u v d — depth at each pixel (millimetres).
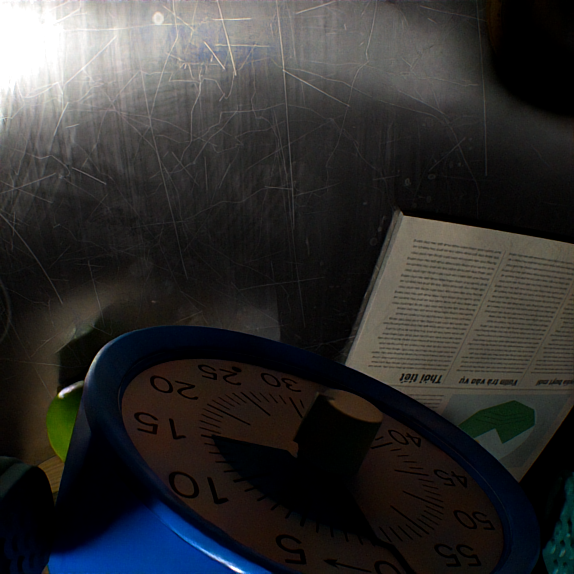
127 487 76
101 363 101
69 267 310
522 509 104
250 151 281
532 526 97
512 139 285
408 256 315
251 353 142
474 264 321
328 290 331
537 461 454
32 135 267
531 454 437
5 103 257
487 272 325
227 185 291
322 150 283
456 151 287
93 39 245
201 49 252
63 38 243
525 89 265
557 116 278
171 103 265
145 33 245
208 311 333
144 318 333
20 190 283
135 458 79
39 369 349
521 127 281
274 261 317
